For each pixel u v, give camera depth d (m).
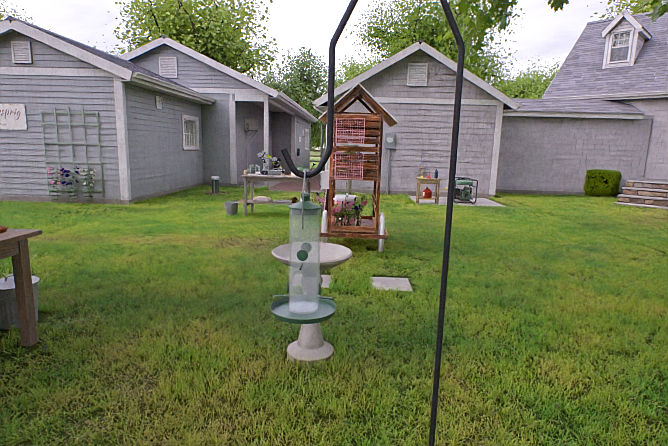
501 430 1.987
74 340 2.769
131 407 2.081
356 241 5.918
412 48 11.036
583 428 2.013
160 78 10.341
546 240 6.324
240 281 4.080
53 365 2.478
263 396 2.137
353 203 5.689
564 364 2.604
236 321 3.110
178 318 3.171
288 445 1.871
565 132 12.885
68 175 8.373
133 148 8.784
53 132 8.482
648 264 5.147
